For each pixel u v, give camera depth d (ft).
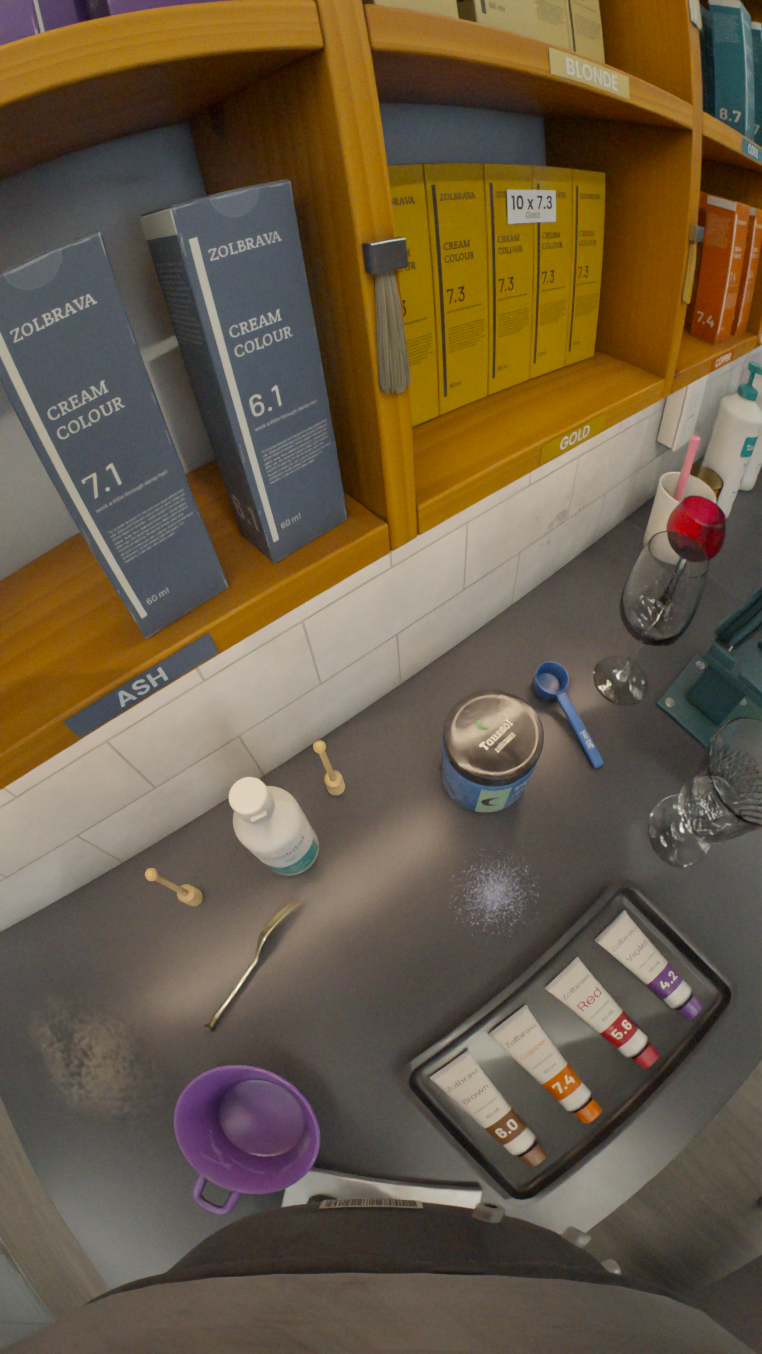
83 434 0.478
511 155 0.847
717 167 0.977
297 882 1.599
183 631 0.699
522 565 2.065
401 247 0.476
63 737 0.655
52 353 0.407
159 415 0.523
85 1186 0.861
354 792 1.789
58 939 1.509
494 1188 0.788
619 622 2.077
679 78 0.464
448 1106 1.034
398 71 0.400
